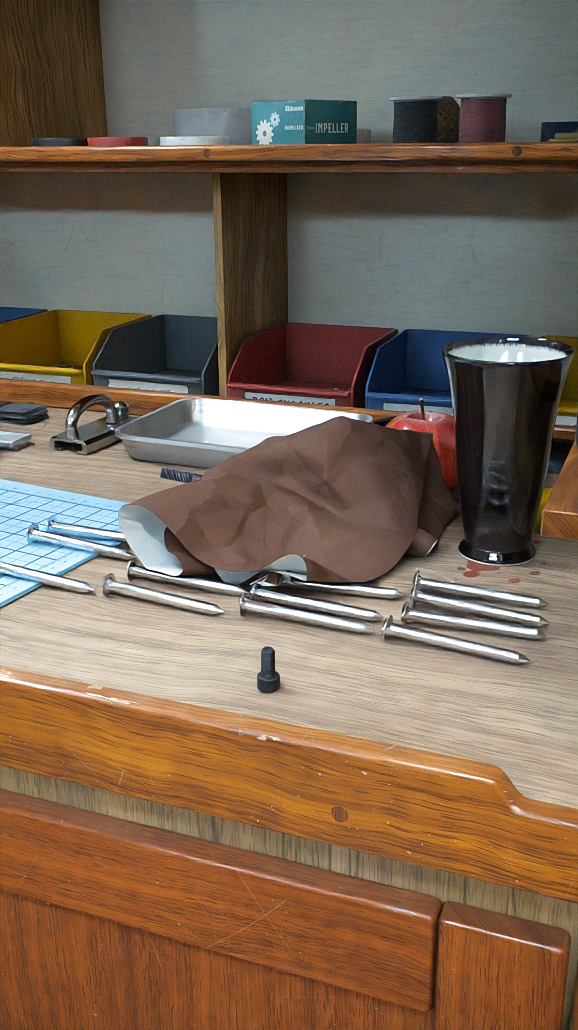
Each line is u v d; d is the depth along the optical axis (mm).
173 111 1146
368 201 1207
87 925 591
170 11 1220
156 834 553
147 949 579
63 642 618
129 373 1170
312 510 729
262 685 558
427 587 674
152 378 1155
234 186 1099
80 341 1374
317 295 1268
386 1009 529
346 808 485
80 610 661
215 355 1160
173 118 1150
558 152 827
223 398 1086
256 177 1150
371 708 543
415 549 732
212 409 1080
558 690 559
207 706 547
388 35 1139
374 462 741
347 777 479
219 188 1069
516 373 659
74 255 1373
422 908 498
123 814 567
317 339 1247
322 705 546
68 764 542
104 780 536
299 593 682
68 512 825
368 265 1232
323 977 529
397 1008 526
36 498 859
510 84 1110
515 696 553
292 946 530
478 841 464
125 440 961
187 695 558
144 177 1300
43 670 586
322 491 747
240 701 551
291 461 752
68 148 984
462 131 931
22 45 1121
